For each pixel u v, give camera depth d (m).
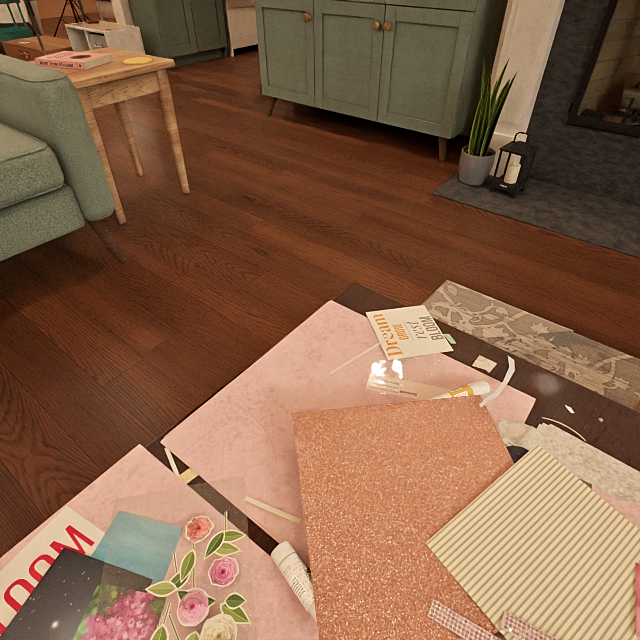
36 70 1.163
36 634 0.343
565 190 1.947
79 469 0.947
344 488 0.411
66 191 1.296
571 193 1.924
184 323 1.301
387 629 0.334
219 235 1.680
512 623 0.338
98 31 3.343
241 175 2.097
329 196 1.925
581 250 1.588
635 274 1.475
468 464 0.436
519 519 0.396
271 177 2.078
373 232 1.691
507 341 1.225
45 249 1.611
